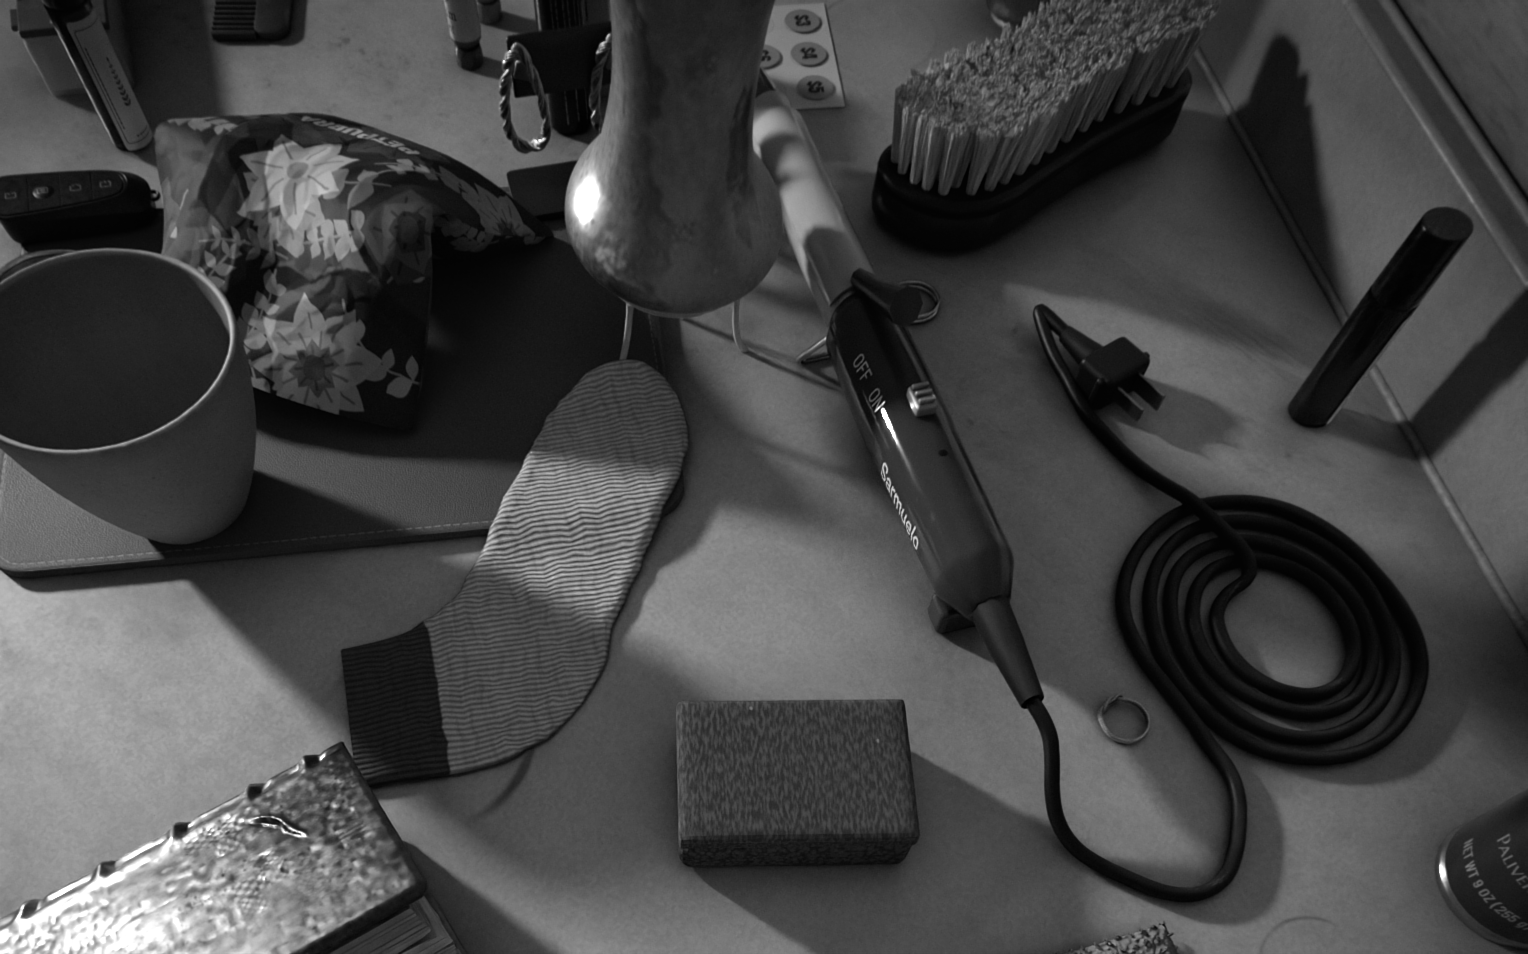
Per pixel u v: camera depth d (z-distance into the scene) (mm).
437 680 390
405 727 383
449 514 417
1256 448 440
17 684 392
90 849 368
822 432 440
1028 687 360
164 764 381
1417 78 423
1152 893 363
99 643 399
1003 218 468
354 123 443
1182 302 470
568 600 404
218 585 409
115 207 461
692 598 409
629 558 411
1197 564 418
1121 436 442
